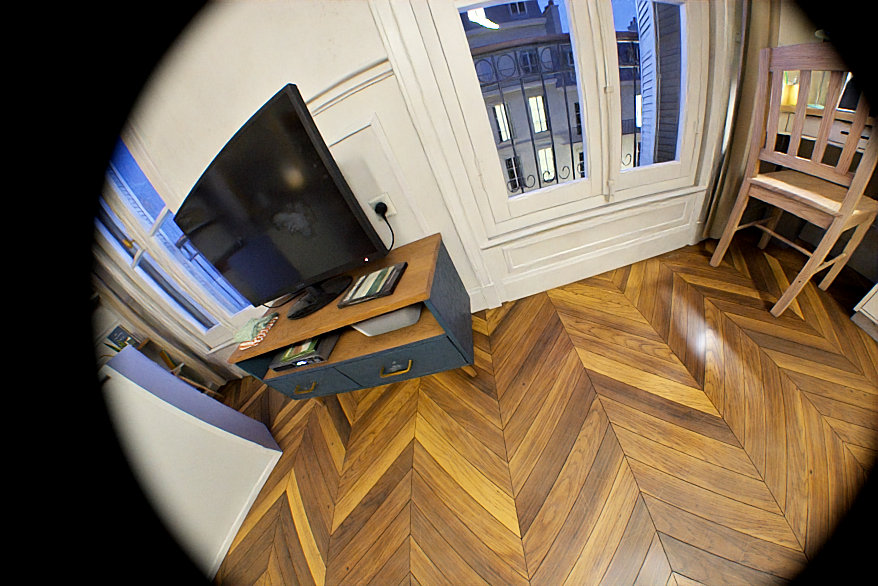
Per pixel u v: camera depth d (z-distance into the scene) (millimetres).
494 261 875
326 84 379
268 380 578
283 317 571
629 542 296
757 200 870
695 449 392
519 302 1005
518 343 827
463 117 587
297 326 490
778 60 242
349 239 454
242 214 362
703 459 366
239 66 265
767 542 169
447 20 371
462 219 727
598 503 382
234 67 260
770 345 482
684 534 266
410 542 378
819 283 525
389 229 708
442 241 729
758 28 257
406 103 465
